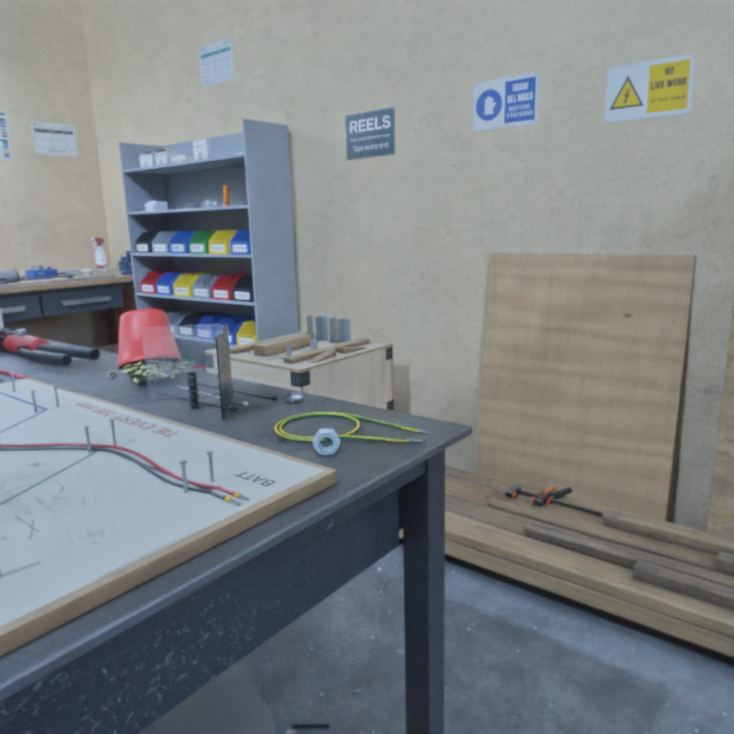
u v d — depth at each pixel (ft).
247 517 1.936
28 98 13.180
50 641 1.436
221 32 11.191
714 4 6.528
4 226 13.111
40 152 13.496
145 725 1.887
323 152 10.240
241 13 10.794
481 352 9.094
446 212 9.011
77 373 4.132
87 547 1.752
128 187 12.259
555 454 8.364
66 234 14.152
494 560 6.454
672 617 5.415
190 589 1.667
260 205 10.223
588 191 7.700
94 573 1.618
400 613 6.235
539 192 8.091
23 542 1.790
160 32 12.256
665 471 7.505
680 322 7.235
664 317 7.338
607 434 7.899
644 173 7.263
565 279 8.037
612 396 7.811
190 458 2.408
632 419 7.686
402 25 8.876
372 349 9.060
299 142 10.527
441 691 3.096
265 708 3.443
